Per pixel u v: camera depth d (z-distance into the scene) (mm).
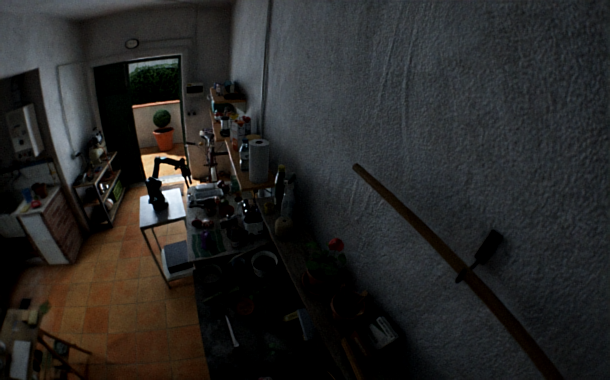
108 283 1727
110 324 1366
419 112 403
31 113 1190
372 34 469
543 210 201
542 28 145
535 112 196
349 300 620
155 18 2214
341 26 569
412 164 442
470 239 326
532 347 152
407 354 468
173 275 1898
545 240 196
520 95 212
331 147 734
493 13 206
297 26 821
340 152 689
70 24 1431
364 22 482
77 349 907
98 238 2197
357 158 616
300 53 838
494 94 252
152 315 1600
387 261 543
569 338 121
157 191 1621
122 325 1407
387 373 453
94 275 1740
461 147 329
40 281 1340
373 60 488
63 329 1080
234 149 1639
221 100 1826
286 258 814
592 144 122
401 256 495
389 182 514
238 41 2143
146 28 2230
